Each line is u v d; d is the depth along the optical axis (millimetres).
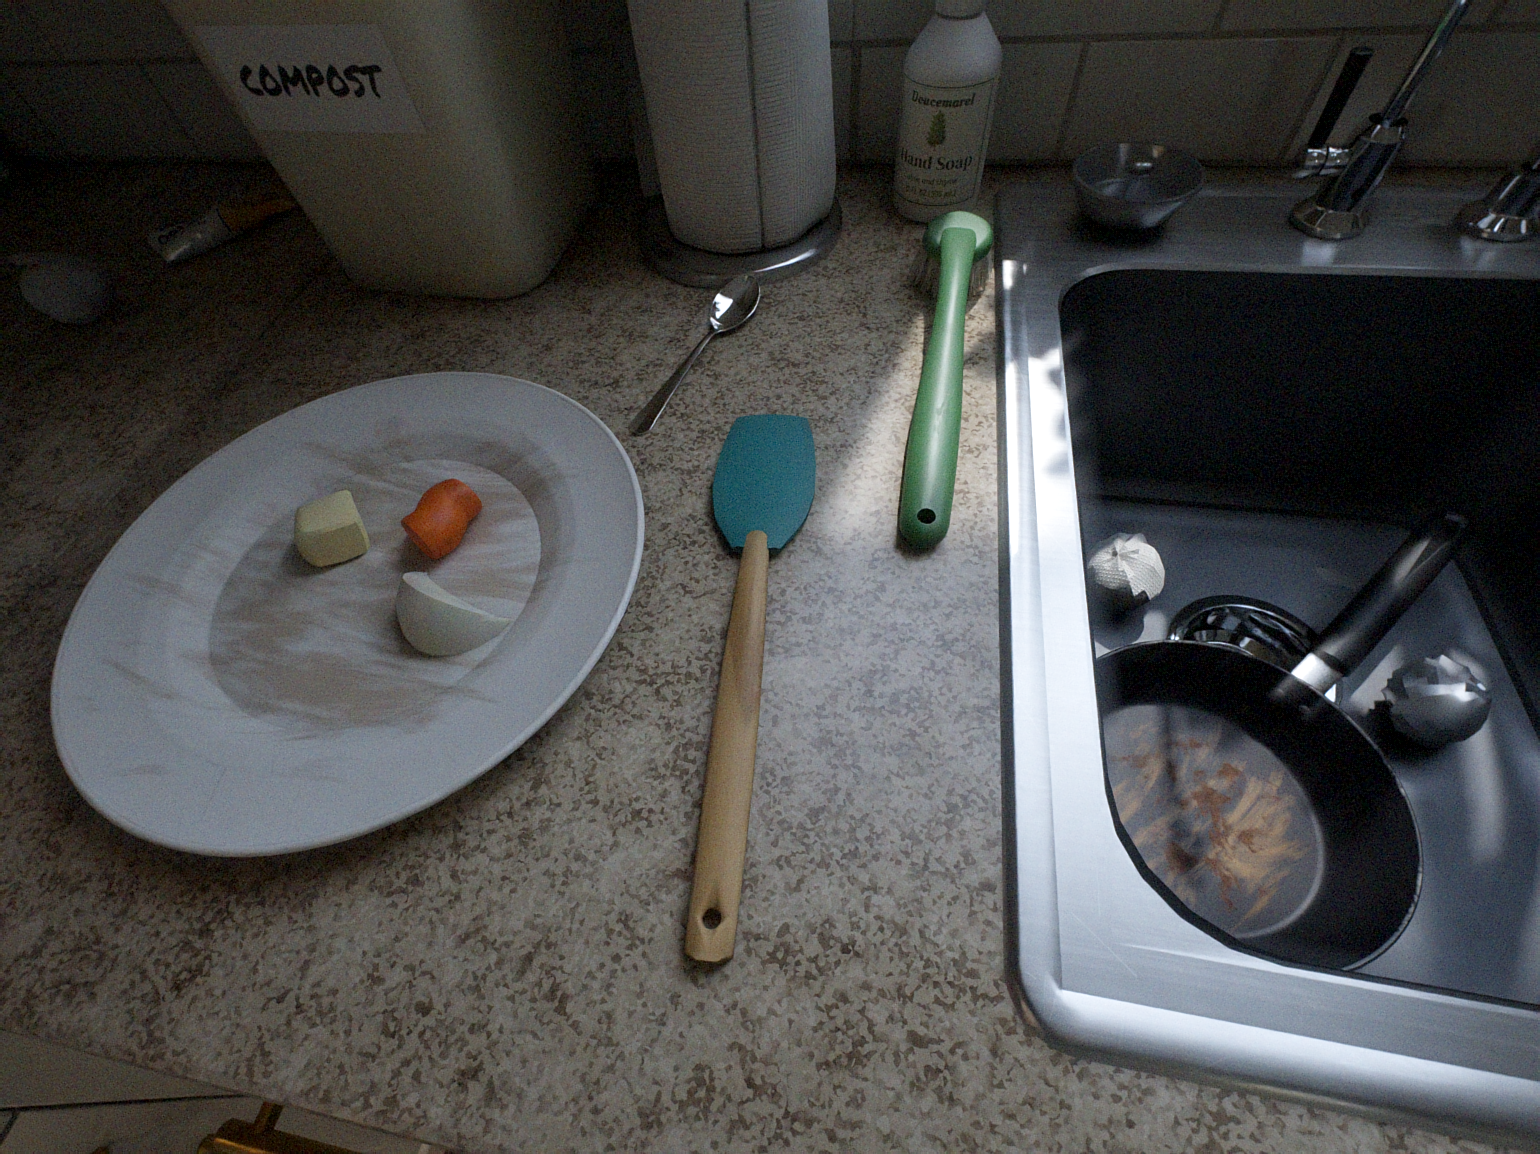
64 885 271
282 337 473
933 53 413
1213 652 456
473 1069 226
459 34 358
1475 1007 212
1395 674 459
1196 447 537
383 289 490
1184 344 475
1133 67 463
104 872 272
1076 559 316
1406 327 440
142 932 258
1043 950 228
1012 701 279
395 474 377
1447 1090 200
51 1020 244
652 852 260
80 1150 427
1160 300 455
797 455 362
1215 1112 205
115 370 467
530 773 282
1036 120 498
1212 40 445
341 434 380
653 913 248
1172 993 220
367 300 491
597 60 517
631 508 328
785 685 295
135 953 254
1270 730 455
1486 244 423
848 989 230
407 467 380
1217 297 447
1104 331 476
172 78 587
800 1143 208
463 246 442
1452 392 467
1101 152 470
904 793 265
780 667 300
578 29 503
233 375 453
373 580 336
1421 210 448
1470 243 425
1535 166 403
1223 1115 204
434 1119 219
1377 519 547
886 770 271
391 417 384
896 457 365
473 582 331
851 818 261
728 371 415
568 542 325
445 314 473
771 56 378
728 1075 219
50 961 255
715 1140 210
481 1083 223
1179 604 528
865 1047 221
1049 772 263
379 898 258
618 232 516
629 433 391
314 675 308
